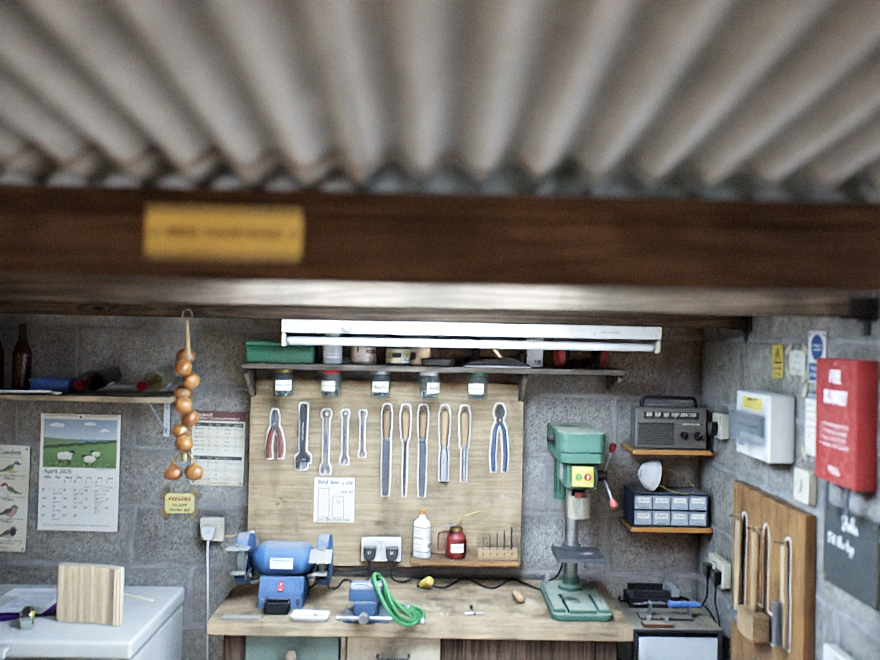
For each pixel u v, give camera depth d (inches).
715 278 42.06
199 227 41.68
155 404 123.00
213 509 122.91
